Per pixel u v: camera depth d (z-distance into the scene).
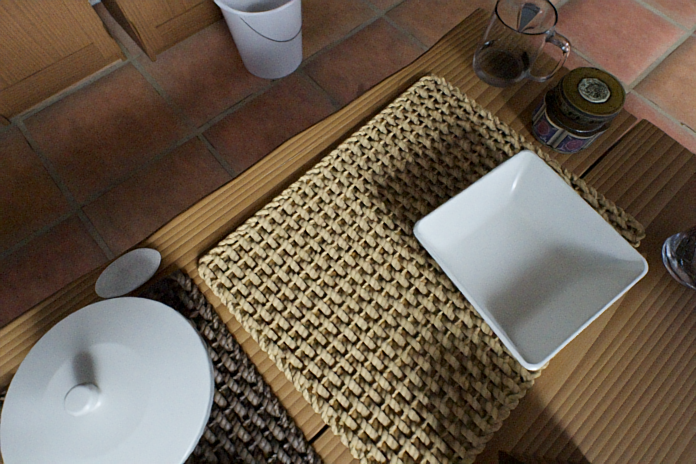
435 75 0.553
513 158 0.434
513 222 0.459
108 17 1.347
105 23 1.336
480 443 0.379
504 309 0.419
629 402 0.404
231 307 0.426
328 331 0.420
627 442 0.390
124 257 0.443
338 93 1.234
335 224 0.463
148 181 1.106
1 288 0.985
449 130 0.523
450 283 0.439
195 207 0.482
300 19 1.135
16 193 1.086
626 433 0.393
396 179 0.493
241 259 0.449
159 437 0.321
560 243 0.444
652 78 1.276
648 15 1.389
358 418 0.387
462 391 0.399
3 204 1.073
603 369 0.416
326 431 0.390
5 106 1.111
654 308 0.441
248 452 0.372
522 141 0.514
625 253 0.400
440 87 0.545
